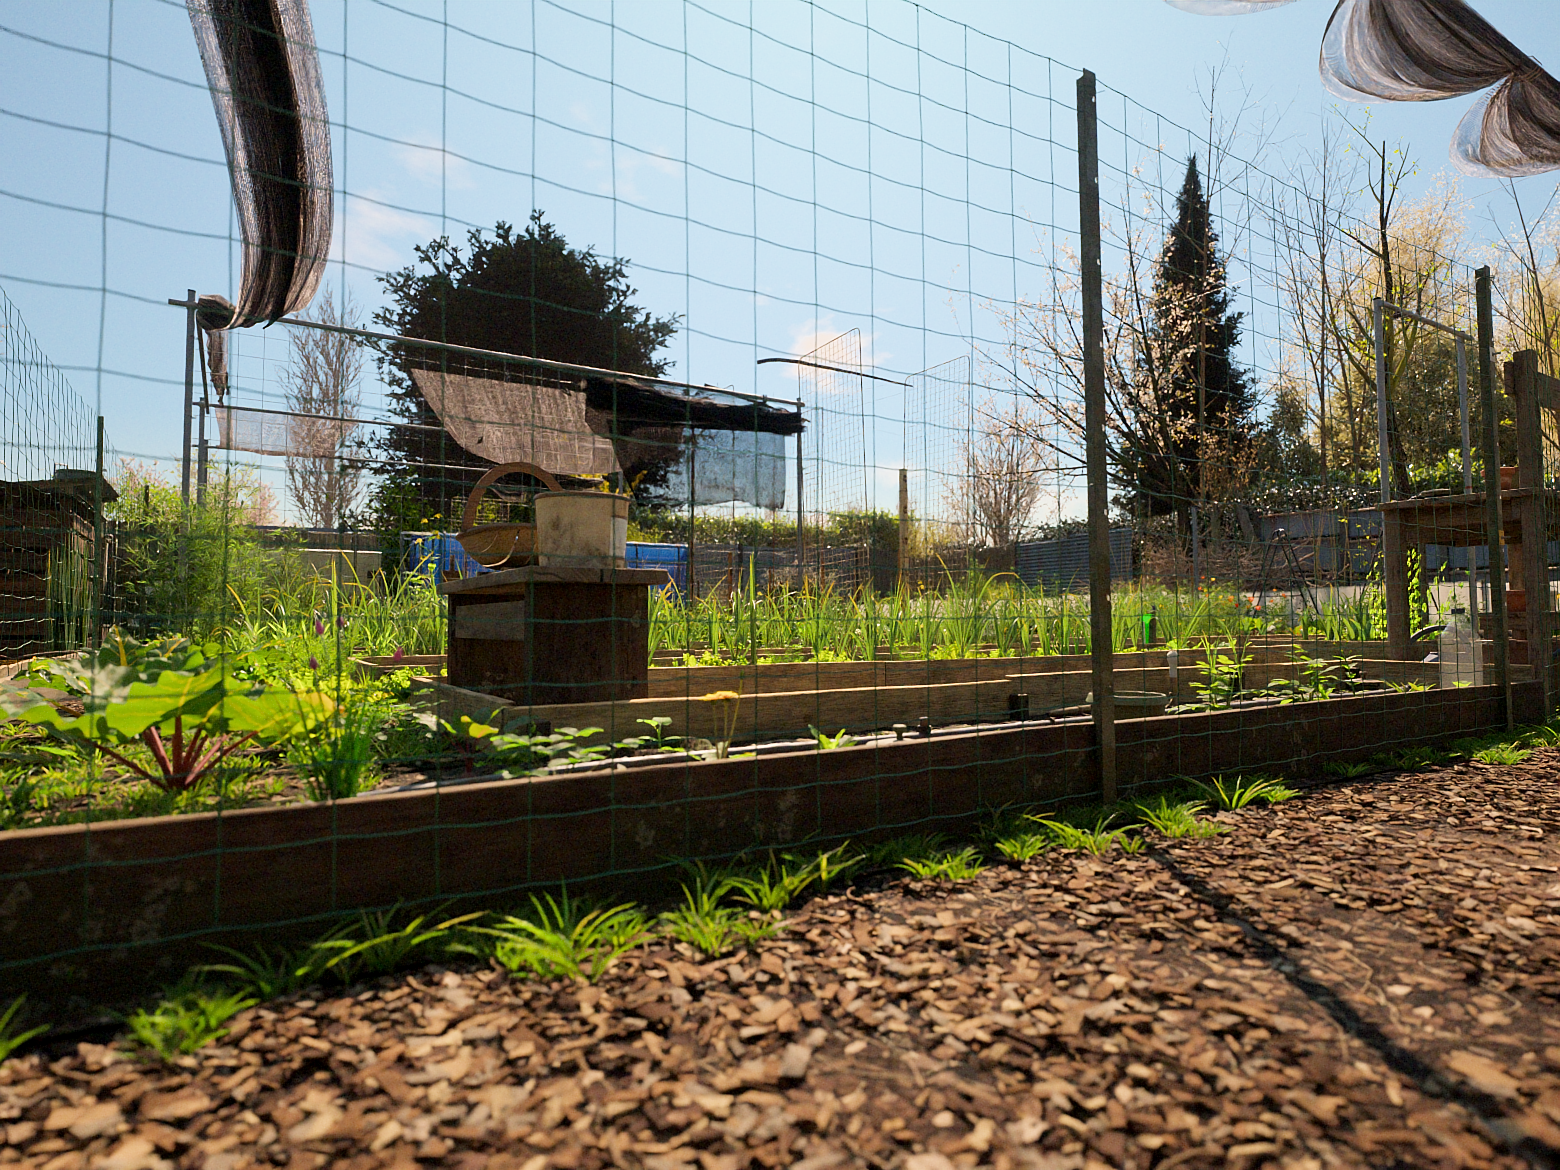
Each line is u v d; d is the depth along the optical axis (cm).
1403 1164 54.8
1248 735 177.0
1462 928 94.6
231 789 119.8
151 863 80.6
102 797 115.4
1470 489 594.8
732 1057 68.6
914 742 130.2
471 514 205.7
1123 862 120.3
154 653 180.3
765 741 171.1
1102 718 149.5
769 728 176.4
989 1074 65.9
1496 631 243.5
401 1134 56.8
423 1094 62.1
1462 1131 57.1
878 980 80.4
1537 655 275.8
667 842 108.1
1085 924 97.3
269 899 85.3
